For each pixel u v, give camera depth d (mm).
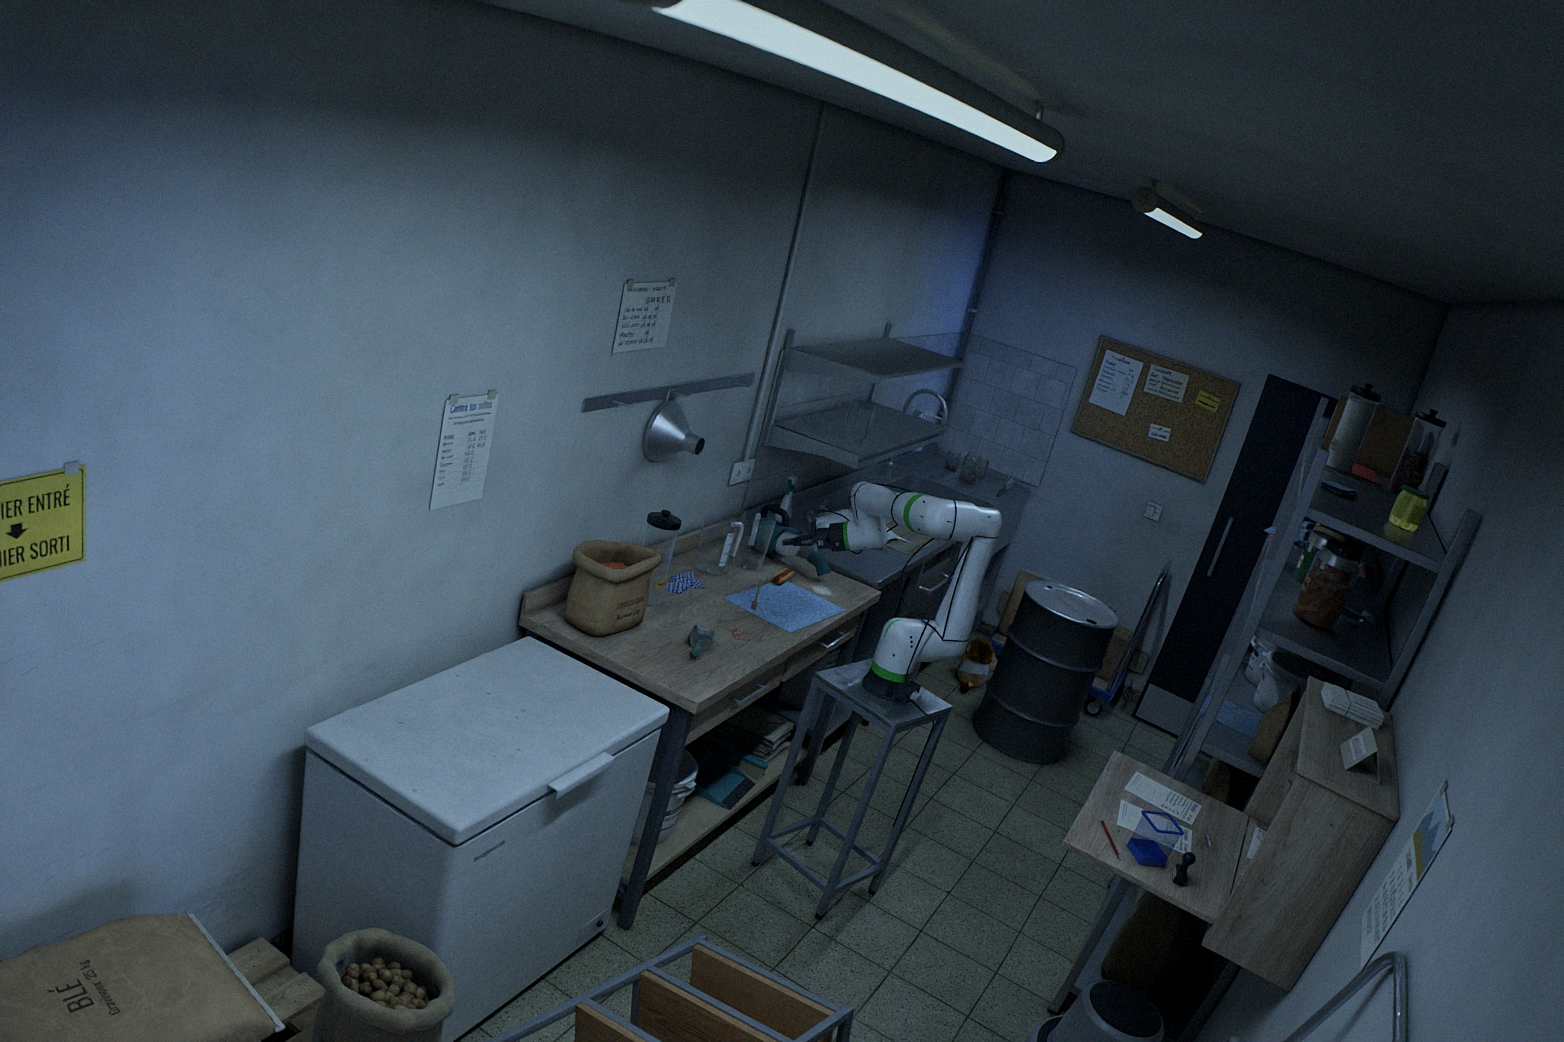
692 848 3952
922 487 5549
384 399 2577
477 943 2794
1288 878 2105
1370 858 1967
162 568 2294
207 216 1992
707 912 3643
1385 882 1795
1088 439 5419
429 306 2550
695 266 3341
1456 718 1779
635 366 3326
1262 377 4708
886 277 4538
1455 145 909
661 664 3230
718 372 3738
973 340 5682
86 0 1611
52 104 1660
